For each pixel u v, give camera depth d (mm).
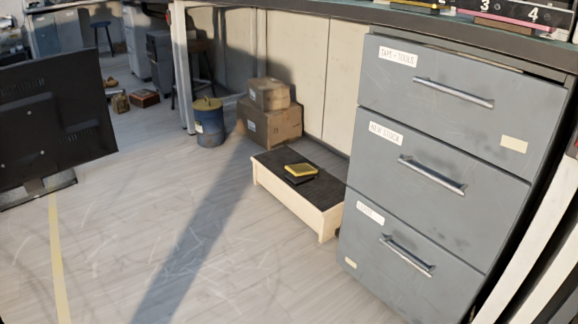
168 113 2144
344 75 1505
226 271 1000
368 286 867
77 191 1315
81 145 1376
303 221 1234
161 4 2577
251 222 1218
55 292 837
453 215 586
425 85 524
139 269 973
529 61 426
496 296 544
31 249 975
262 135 1698
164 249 1064
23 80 1100
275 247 1107
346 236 886
